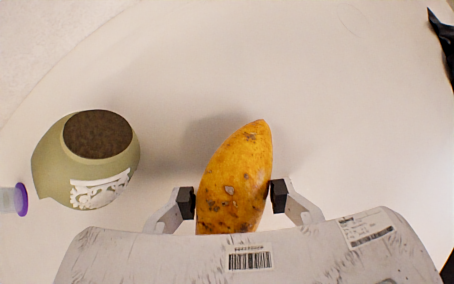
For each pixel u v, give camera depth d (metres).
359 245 0.062
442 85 0.168
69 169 0.085
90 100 0.180
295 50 0.180
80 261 0.071
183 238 0.084
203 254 0.075
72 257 0.072
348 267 0.056
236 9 0.191
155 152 0.168
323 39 0.181
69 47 0.194
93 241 0.082
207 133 0.169
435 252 0.127
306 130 0.166
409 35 0.184
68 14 0.154
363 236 0.065
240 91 0.174
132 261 0.073
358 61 0.176
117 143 0.111
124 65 0.185
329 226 0.076
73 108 0.180
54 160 0.080
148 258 0.075
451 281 0.210
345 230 0.071
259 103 0.171
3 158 0.177
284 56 0.179
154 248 0.079
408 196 0.147
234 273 0.066
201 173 0.163
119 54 0.188
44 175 0.078
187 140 0.168
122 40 0.191
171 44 0.186
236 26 0.187
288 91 0.172
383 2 0.195
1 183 0.170
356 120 0.165
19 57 0.141
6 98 0.163
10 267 0.146
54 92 0.186
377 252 0.056
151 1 0.200
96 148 0.097
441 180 0.145
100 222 0.159
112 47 0.190
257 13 0.189
